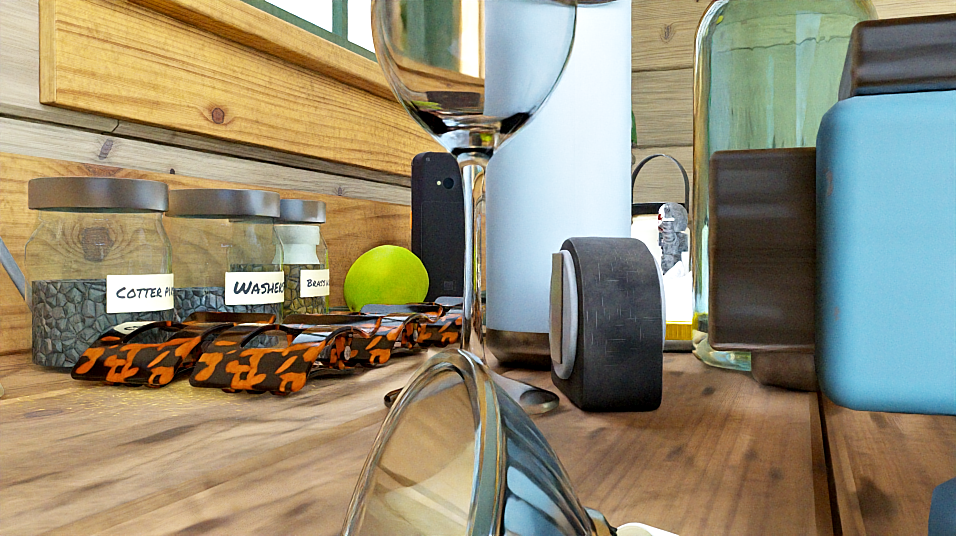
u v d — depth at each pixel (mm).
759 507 208
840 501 224
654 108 2395
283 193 789
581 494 219
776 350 153
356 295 707
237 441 280
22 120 592
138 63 649
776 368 377
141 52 652
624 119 461
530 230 449
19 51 570
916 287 133
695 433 295
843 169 137
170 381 393
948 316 132
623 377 330
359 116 974
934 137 132
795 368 373
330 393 378
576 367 338
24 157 527
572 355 341
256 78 790
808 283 150
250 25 732
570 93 444
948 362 132
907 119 134
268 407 343
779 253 152
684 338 596
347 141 949
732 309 154
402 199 1120
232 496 217
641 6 2404
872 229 135
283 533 188
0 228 510
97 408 340
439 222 836
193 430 298
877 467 246
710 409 341
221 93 743
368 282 703
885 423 308
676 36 2372
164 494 222
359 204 925
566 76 443
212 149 766
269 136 810
